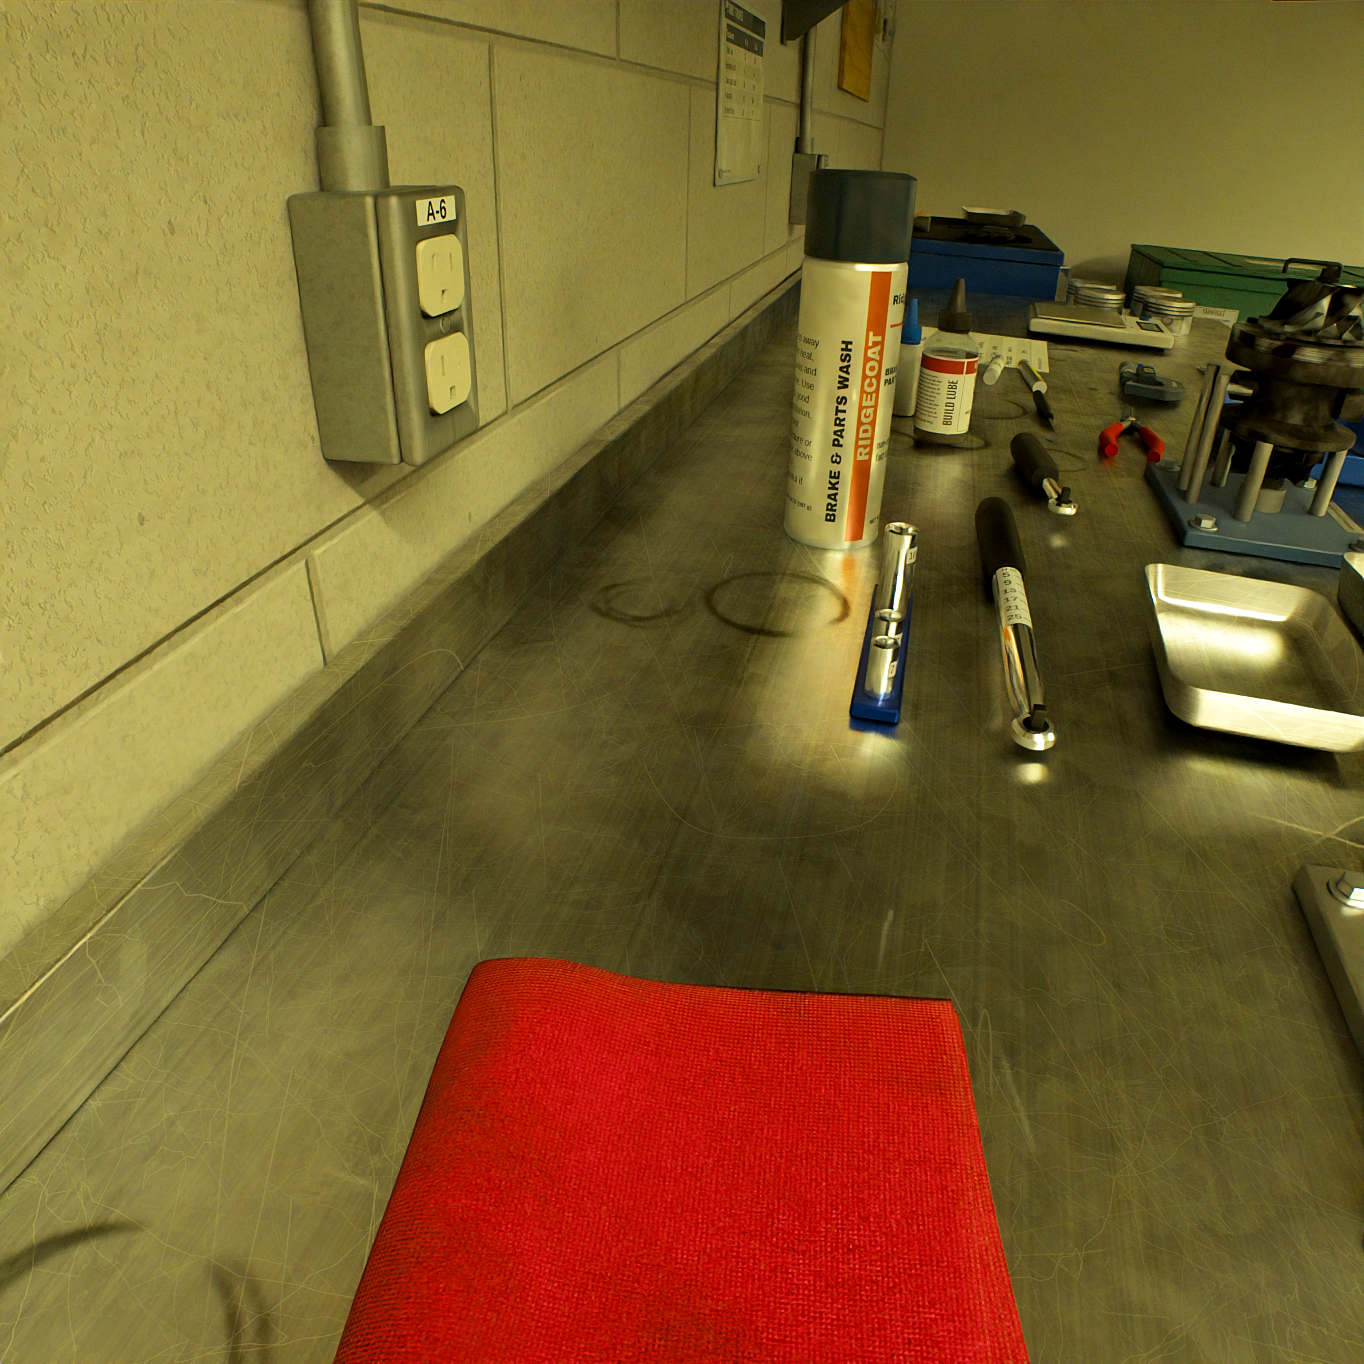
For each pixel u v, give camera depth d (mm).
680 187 802
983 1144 255
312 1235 227
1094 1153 251
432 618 434
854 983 308
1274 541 628
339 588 403
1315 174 2567
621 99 628
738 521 657
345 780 380
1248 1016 292
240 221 303
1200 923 329
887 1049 276
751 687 469
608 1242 224
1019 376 1084
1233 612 522
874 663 438
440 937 322
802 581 576
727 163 934
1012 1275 222
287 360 342
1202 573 524
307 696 363
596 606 542
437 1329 192
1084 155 2720
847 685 472
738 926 330
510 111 476
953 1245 222
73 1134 247
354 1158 247
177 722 315
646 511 670
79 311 247
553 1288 211
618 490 680
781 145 1227
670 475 738
